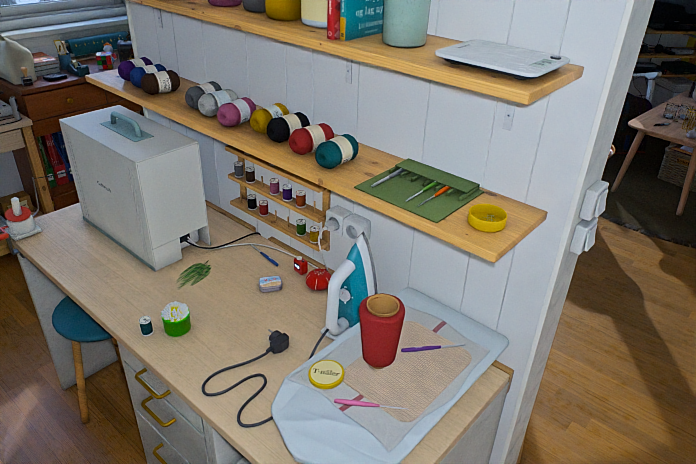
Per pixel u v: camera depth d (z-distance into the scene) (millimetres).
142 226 1556
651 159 4299
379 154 1326
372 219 1465
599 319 2645
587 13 930
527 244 1178
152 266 1613
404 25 1003
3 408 2086
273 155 1301
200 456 1370
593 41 940
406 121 1268
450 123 1191
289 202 1605
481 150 1166
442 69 914
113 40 3159
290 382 1151
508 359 1334
